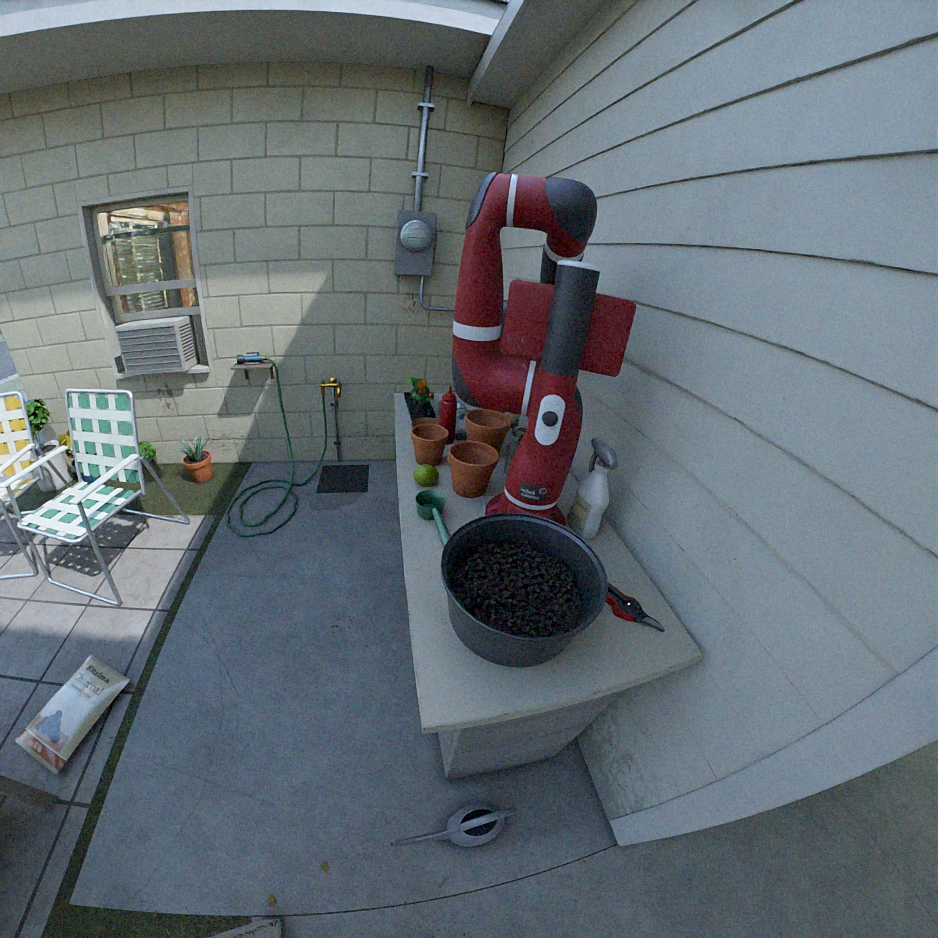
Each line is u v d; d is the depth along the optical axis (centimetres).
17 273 124.4
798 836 66.6
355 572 165.7
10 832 43.0
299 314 192.7
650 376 78.2
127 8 61.3
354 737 99.8
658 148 62.2
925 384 25.1
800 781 33.9
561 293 59.1
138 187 127.8
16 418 118.8
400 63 125.0
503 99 139.8
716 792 48.3
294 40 99.5
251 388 209.2
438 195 172.7
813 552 40.2
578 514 85.6
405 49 112.9
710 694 56.4
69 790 58.4
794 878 56.5
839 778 28.8
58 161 104.4
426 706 47.7
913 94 18.2
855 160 27.1
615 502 93.7
